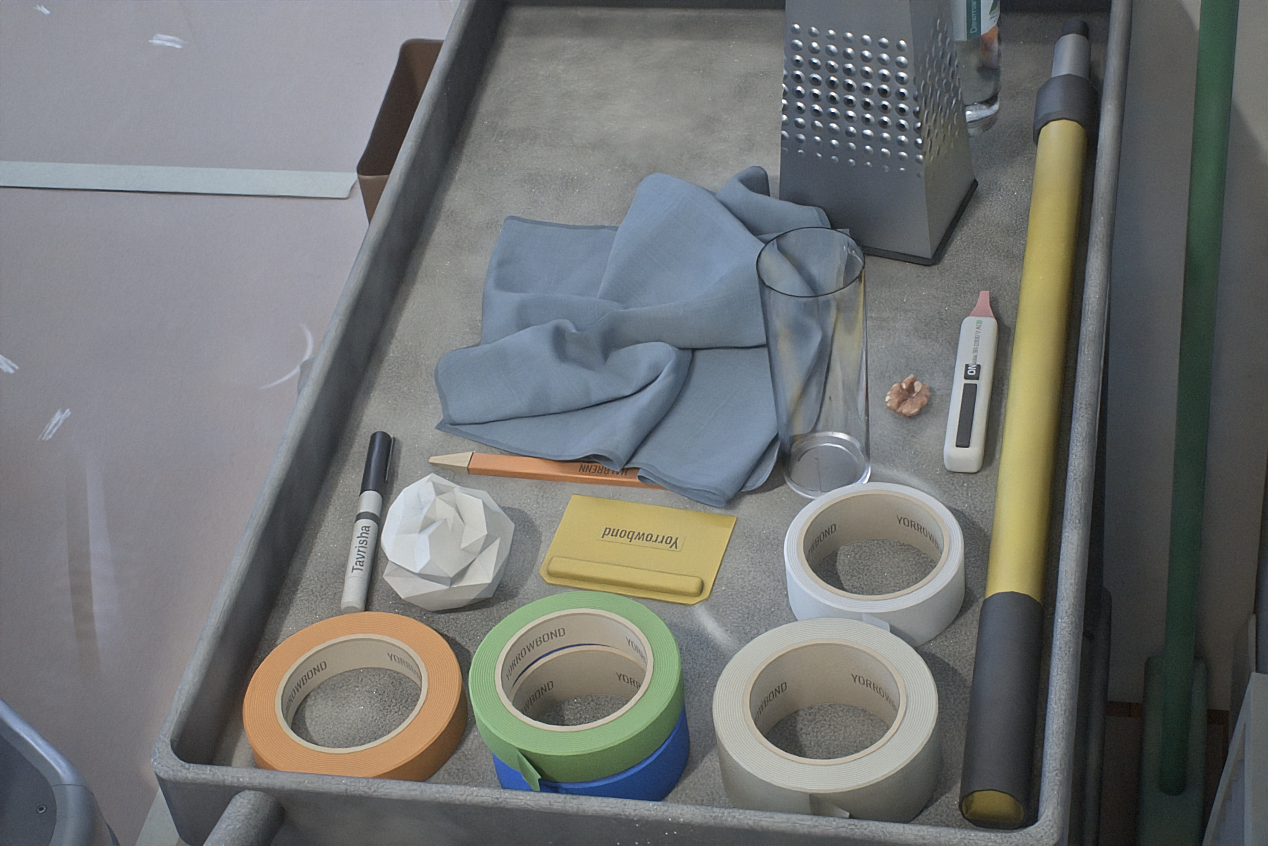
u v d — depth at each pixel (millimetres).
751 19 1769
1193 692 2075
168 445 2685
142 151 3084
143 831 2301
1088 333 1413
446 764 1305
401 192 1589
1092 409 1371
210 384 2750
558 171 1667
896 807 1228
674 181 1568
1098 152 1536
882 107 1584
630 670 1301
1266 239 1886
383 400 1519
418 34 3204
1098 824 1961
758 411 1459
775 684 1280
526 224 1612
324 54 3195
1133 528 2127
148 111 3145
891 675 1255
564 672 1312
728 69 1729
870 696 1288
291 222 2947
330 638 1347
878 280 1548
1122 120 1615
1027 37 1716
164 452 2678
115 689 2436
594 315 1528
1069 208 1531
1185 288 1644
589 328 1493
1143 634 2217
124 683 2440
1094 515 2002
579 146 1684
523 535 1421
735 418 1462
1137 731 2256
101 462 2677
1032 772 1259
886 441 1443
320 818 1253
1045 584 1350
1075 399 1380
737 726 1240
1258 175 1847
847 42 1472
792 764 1219
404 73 2475
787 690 1290
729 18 1773
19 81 3224
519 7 1807
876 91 1485
